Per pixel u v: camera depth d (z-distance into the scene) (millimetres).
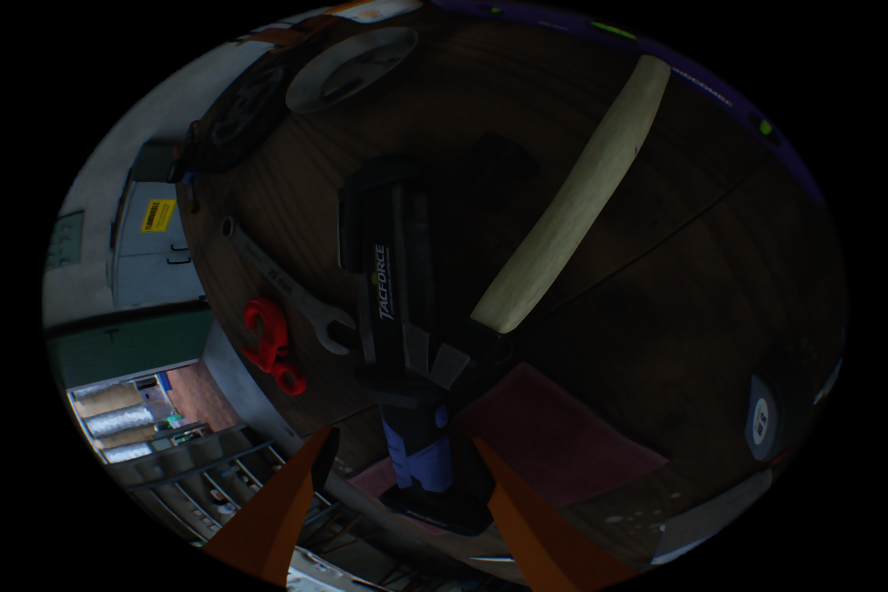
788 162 69
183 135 800
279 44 210
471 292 202
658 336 155
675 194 135
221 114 306
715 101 88
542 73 145
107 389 3669
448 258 205
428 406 186
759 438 88
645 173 140
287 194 266
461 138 184
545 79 146
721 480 128
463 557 271
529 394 193
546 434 192
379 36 166
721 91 65
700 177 124
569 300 178
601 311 169
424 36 169
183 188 417
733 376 132
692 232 136
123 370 1670
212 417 2977
